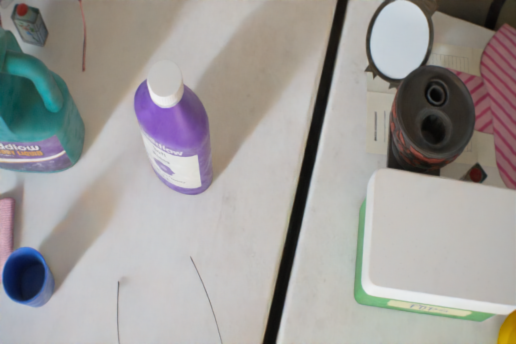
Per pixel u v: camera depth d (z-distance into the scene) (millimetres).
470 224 800
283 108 965
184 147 772
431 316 886
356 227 918
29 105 810
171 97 710
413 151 834
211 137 948
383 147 954
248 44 993
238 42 994
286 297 895
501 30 1019
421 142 834
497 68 995
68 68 971
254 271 895
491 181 946
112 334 863
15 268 849
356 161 946
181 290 884
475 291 776
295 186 935
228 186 928
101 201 915
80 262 889
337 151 950
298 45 996
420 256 786
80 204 912
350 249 909
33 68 738
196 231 908
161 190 923
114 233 902
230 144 946
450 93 856
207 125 776
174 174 855
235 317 876
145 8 1005
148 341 863
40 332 859
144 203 916
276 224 915
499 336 860
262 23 1004
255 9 1011
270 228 913
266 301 885
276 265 900
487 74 989
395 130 854
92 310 871
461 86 856
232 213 917
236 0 1014
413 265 782
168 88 708
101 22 995
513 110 972
